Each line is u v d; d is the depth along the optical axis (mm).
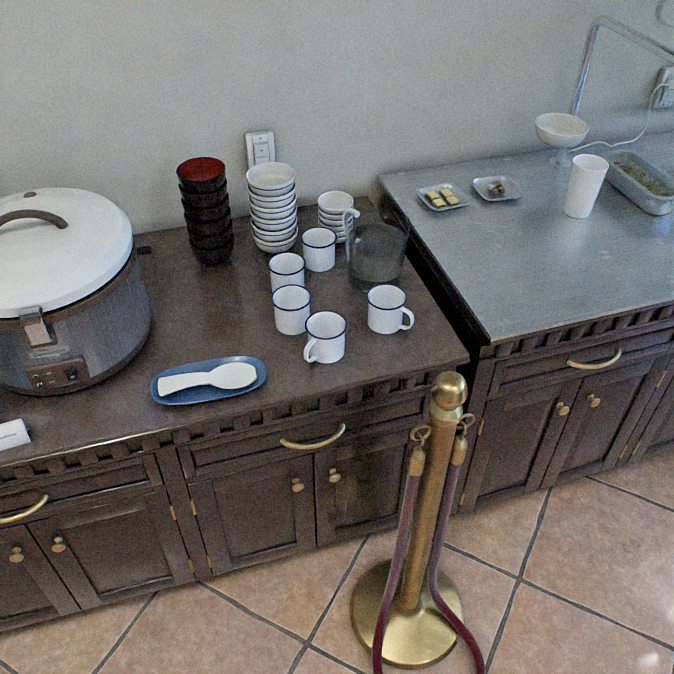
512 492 1905
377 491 1709
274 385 1314
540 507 2007
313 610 1772
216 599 1794
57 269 1132
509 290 1440
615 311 1396
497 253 1540
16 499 1306
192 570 1690
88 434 1222
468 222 1637
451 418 1137
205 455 1391
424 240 1579
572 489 2053
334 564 1872
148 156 1575
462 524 1965
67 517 1394
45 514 1368
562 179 1795
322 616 1762
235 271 1587
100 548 1512
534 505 2012
